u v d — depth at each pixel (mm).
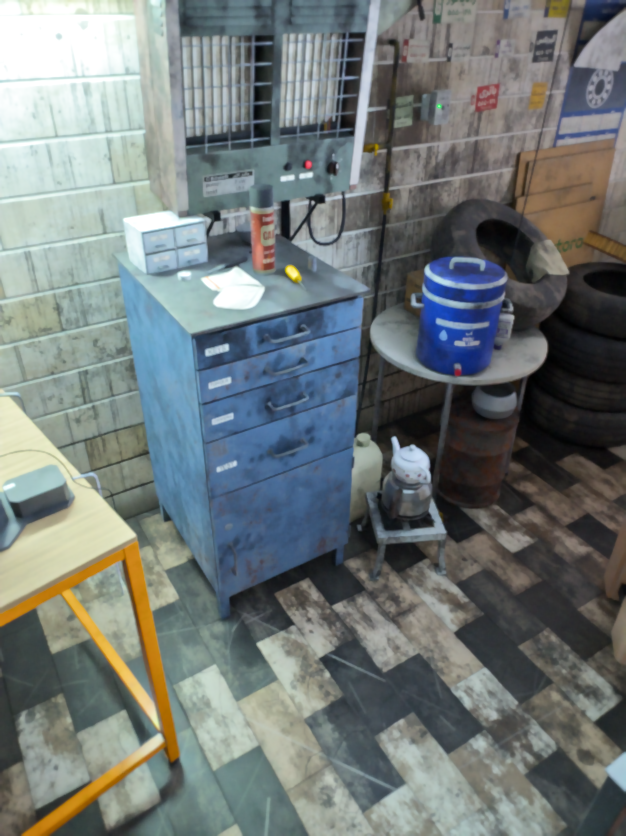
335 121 2033
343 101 1968
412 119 2334
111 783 1597
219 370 1617
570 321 2801
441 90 2270
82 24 1657
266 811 1664
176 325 1620
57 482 1329
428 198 2558
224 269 1834
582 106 2758
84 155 1813
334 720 1871
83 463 2313
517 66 2469
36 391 2084
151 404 2114
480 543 2466
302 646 2076
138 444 2400
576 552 2434
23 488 1312
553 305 2441
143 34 1643
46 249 1883
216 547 1935
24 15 1585
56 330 2019
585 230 3099
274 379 1728
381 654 2055
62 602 2208
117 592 2247
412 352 2373
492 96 2475
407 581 2305
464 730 1851
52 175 1795
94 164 1839
